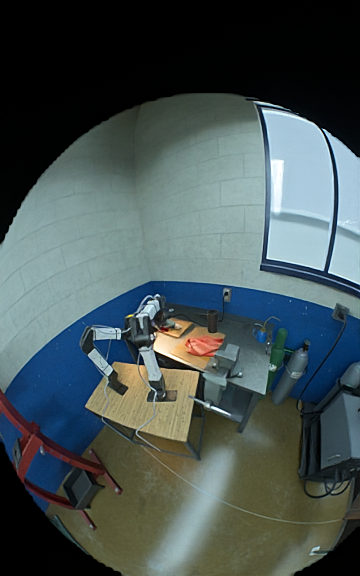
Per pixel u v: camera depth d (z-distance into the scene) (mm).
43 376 610
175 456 1109
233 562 312
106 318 1154
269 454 1059
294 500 667
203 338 1100
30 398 468
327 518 371
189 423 627
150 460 1060
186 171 689
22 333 405
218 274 1145
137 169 749
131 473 933
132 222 1064
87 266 829
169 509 725
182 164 653
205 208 848
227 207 782
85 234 700
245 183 621
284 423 1277
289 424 1256
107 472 866
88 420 1067
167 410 682
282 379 1267
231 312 1302
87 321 968
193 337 1145
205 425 1360
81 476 687
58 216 406
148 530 538
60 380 772
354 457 339
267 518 608
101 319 1103
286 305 997
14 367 333
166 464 1044
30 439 250
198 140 471
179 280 1379
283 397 1333
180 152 576
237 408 1248
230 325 1273
